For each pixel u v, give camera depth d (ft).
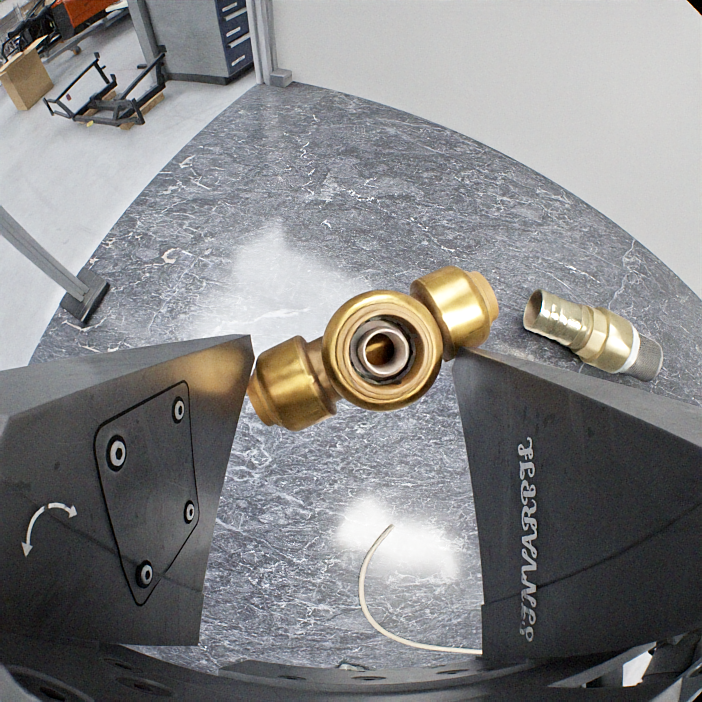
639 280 1.376
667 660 0.259
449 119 1.527
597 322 1.064
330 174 1.441
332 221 1.365
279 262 1.304
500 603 0.190
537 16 0.769
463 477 1.103
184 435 0.205
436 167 1.483
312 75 1.596
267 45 1.391
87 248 4.663
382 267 1.311
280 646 0.910
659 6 0.325
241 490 1.070
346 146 1.500
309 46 1.403
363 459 1.114
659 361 1.058
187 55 5.244
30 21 4.122
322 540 1.034
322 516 1.057
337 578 0.997
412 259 1.326
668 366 1.248
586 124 1.112
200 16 4.149
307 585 0.986
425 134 1.554
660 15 0.363
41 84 6.242
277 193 1.402
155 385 0.168
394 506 1.072
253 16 1.200
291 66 1.574
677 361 1.258
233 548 1.012
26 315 4.303
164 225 1.348
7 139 5.984
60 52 6.839
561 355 1.238
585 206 1.488
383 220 1.375
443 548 1.033
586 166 1.311
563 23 0.730
